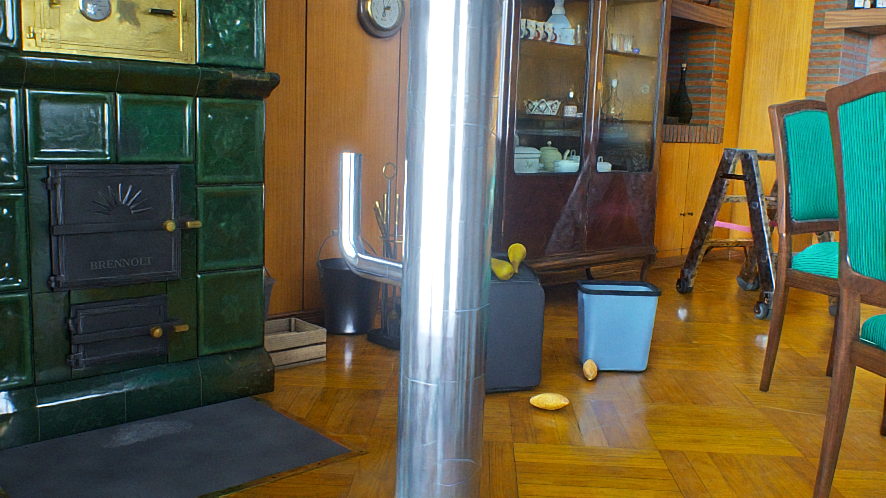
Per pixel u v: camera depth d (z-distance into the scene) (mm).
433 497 201
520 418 2426
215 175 2375
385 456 2114
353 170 226
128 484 1895
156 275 2268
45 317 2108
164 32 2201
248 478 1951
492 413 2459
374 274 220
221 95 2347
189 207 2331
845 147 1670
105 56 2114
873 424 2492
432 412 198
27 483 1881
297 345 2836
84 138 2117
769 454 2226
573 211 3832
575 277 4631
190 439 2171
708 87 5334
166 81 2217
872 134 1576
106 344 2204
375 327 3428
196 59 2286
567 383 2776
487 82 188
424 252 193
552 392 2676
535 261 3693
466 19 184
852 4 5123
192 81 2263
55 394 2140
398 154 3673
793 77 5365
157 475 1948
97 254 2156
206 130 2339
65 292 2133
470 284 194
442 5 183
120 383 2252
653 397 2665
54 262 2097
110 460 2022
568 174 3766
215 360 2446
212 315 2431
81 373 2190
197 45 2281
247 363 2509
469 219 192
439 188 190
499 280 2609
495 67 191
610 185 3997
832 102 1686
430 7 185
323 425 2311
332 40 3359
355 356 2997
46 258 2090
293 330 3037
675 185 5224
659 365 3033
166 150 2268
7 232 2025
